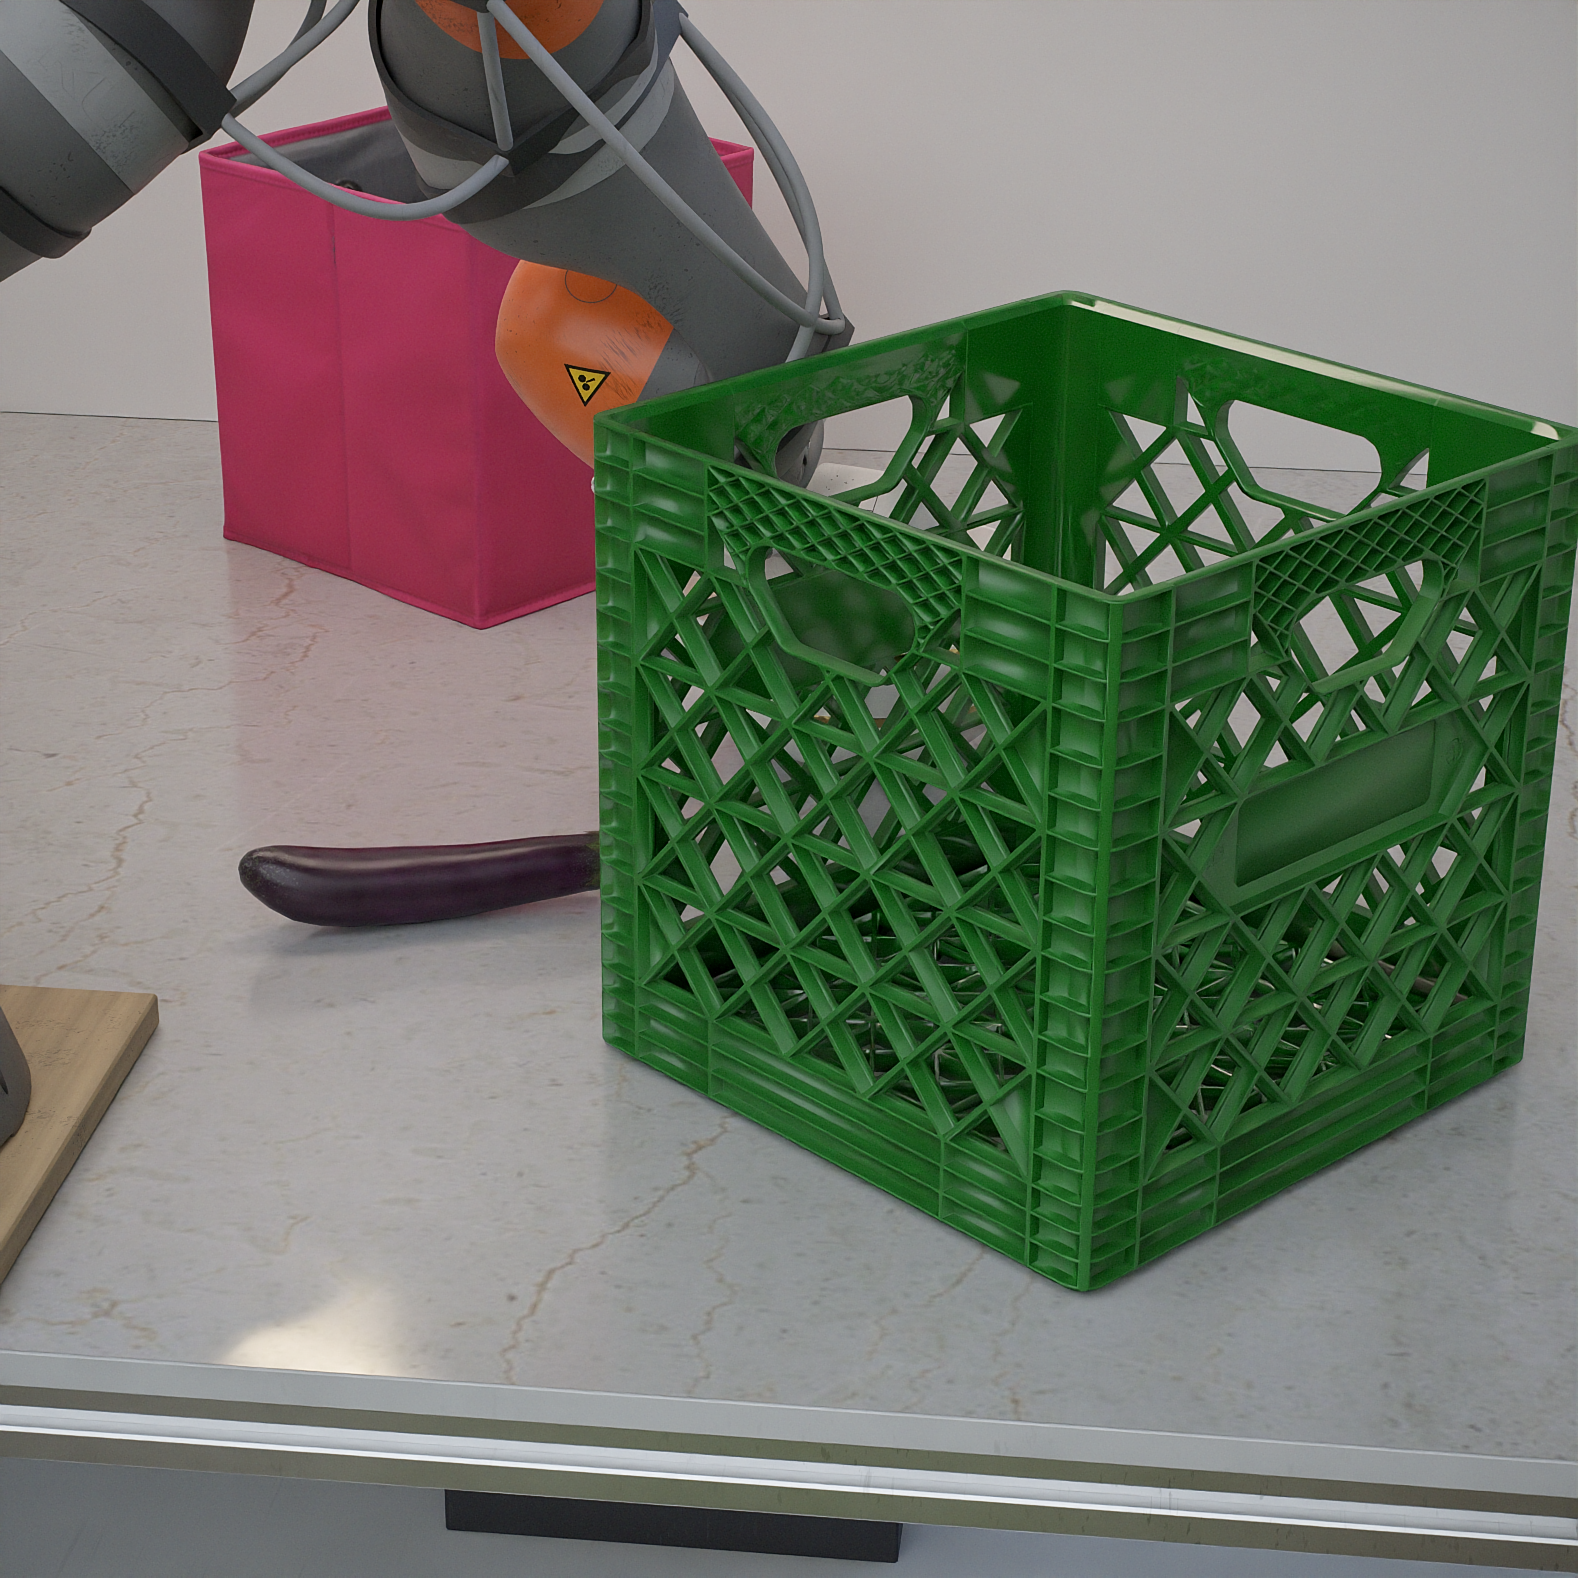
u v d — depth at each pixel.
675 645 1.726
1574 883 1.979
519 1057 1.776
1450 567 1.588
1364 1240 1.620
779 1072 1.687
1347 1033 1.772
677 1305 1.563
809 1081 1.675
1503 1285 1.586
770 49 2.568
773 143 1.697
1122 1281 1.585
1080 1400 1.497
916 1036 1.779
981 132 2.575
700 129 1.729
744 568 1.600
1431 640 1.605
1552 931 1.922
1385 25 2.512
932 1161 1.612
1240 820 1.547
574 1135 1.703
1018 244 2.606
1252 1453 1.476
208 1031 1.799
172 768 2.109
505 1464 1.533
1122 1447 1.482
